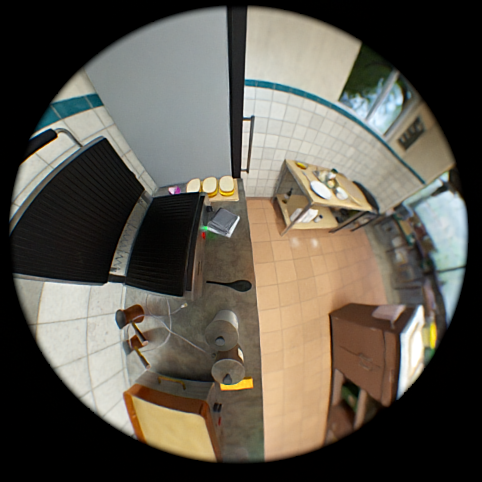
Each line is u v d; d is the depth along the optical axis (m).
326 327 0.836
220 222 0.430
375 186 1.027
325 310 0.942
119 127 0.186
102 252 0.158
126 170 0.214
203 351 0.229
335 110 0.401
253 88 0.385
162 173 0.483
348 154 0.758
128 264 0.255
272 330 0.889
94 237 0.137
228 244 0.406
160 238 0.285
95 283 0.129
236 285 0.311
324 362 0.604
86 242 0.116
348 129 0.506
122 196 0.218
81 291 0.121
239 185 0.562
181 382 0.132
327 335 0.783
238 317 0.291
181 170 0.496
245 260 0.380
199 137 0.349
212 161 0.477
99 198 0.144
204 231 0.377
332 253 1.295
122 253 0.327
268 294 1.081
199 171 0.525
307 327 0.871
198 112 0.249
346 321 0.615
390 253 1.244
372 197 0.857
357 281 1.067
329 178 0.833
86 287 0.142
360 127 0.432
